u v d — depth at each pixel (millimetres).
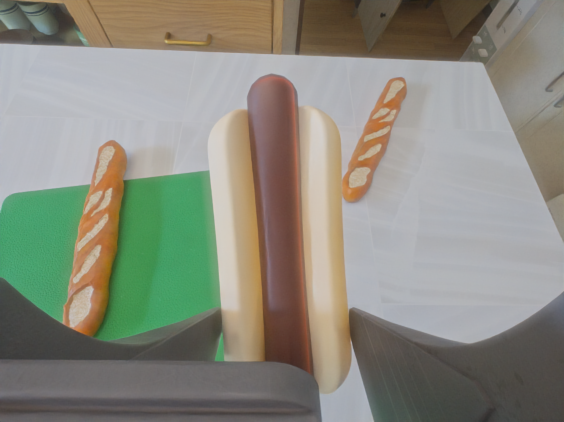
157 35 609
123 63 473
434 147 423
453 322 317
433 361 65
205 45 594
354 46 1840
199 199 365
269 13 565
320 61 495
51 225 342
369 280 333
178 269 326
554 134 1077
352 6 2030
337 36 1877
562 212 791
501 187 397
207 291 317
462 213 377
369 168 374
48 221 344
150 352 71
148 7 558
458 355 58
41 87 442
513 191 395
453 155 418
